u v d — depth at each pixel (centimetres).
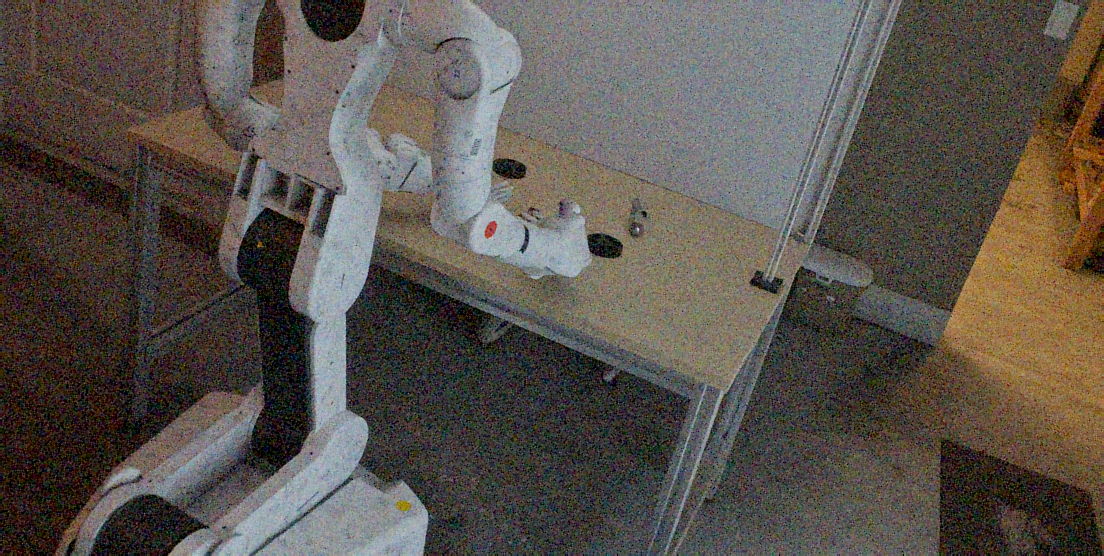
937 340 399.5
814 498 301.8
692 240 244.5
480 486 274.5
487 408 304.9
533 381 322.1
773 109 251.5
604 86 265.9
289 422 199.7
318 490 200.0
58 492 240.8
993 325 430.5
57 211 347.3
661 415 321.3
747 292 227.2
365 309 336.6
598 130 270.5
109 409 268.9
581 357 340.0
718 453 270.7
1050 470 342.9
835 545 285.5
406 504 205.5
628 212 250.3
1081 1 345.4
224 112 182.9
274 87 269.9
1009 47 357.9
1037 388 390.8
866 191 392.0
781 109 250.7
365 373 306.6
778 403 342.0
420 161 215.0
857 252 401.0
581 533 267.4
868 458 325.7
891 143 382.9
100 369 281.9
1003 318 438.6
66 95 375.6
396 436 284.8
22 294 303.4
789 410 339.8
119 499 177.8
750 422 328.7
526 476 282.2
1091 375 410.2
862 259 401.2
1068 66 826.3
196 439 194.2
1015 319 440.4
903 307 400.1
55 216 344.3
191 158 225.6
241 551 178.5
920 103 374.6
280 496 188.3
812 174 253.0
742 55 250.1
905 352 392.7
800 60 245.3
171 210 362.8
